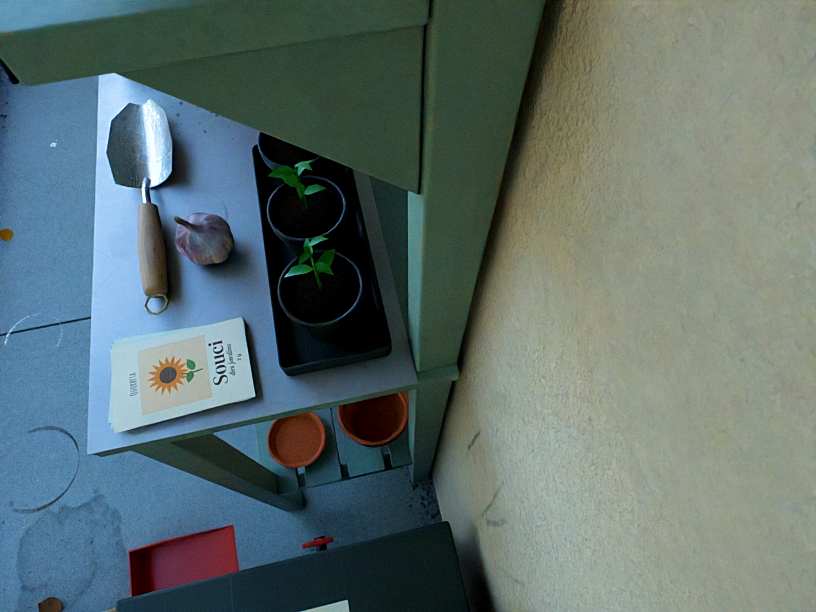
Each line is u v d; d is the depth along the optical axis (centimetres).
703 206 13.5
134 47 16.1
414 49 19.1
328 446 100.4
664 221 15.3
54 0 15.6
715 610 16.7
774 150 11.1
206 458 62.7
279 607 62.8
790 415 12.1
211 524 119.0
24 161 163.0
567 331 24.2
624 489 21.6
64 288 144.4
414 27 18.3
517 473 39.3
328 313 45.4
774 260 11.6
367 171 24.4
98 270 55.1
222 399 48.4
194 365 49.6
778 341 12.0
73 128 168.6
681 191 14.3
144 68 17.5
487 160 24.6
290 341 51.2
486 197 27.3
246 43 16.8
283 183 50.7
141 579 113.0
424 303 37.0
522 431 35.5
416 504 120.6
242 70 18.3
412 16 17.2
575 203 20.8
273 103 19.8
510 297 32.0
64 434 127.6
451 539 65.9
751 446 13.6
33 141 166.4
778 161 11.0
